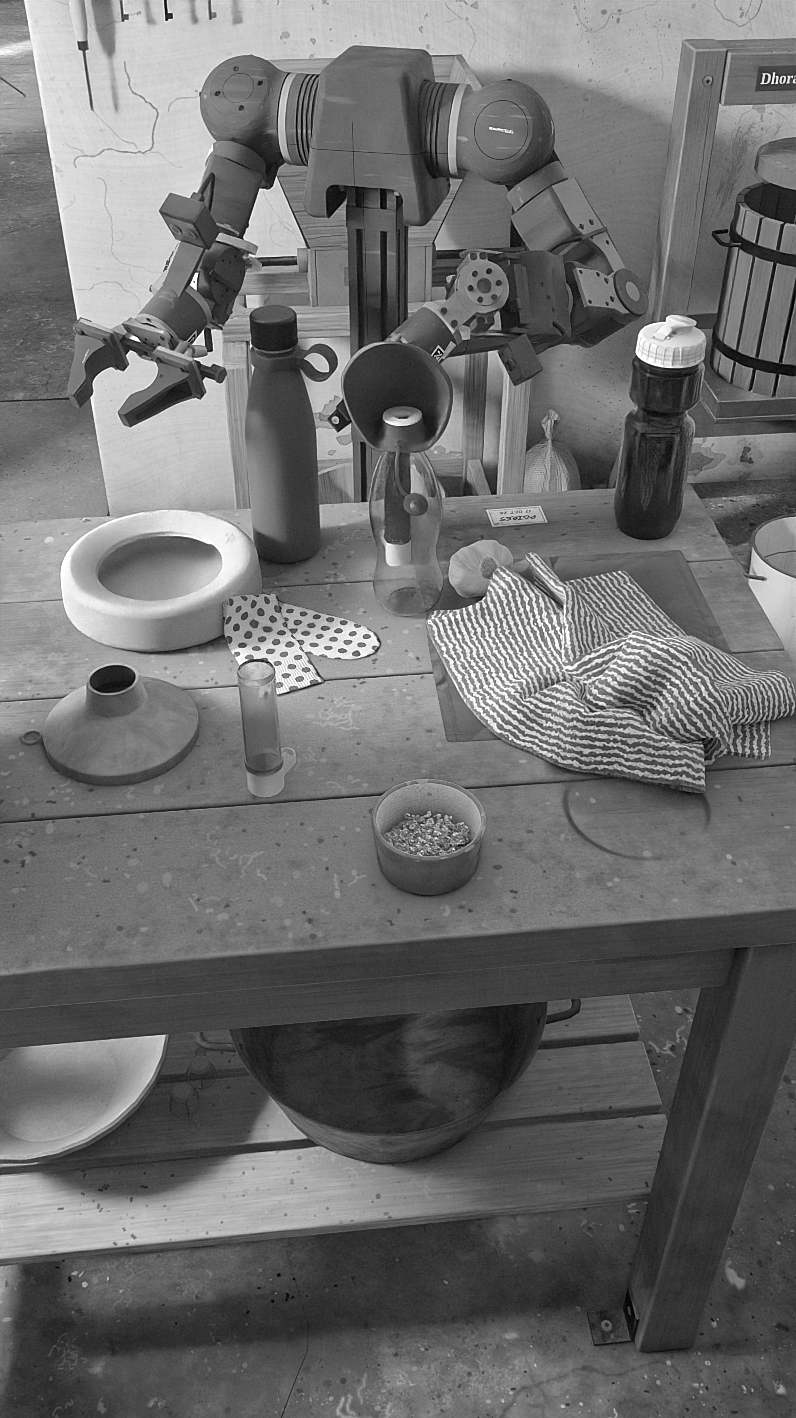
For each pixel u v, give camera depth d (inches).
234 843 40.03
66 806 41.35
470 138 54.43
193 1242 55.17
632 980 42.92
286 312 46.85
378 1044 62.56
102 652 47.77
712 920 37.89
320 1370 59.81
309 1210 55.97
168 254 103.80
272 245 104.19
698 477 122.73
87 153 98.28
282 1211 55.93
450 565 49.44
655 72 98.71
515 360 51.17
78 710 42.95
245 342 91.36
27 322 154.91
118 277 104.57
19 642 48.28
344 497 111.72
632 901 38.11
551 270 53.10
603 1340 60.63
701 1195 51.20
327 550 53.22
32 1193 56.62
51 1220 55.64
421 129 55.02
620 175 103.48
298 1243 64.60
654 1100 60.20
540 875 38.94
